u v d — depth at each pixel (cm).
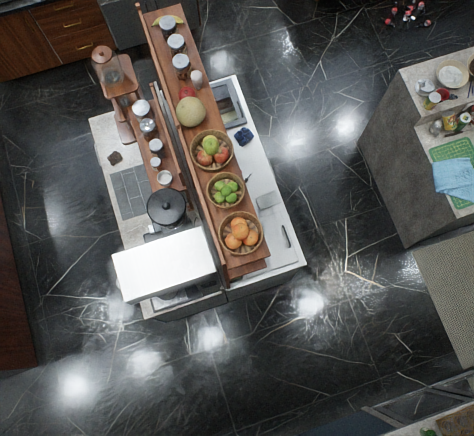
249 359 368.1
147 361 367.9
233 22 446.8
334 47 439.6
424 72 307.1
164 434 354.4
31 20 364.4
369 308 378.0
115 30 401.3
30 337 362.1
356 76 431.7
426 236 346.8
